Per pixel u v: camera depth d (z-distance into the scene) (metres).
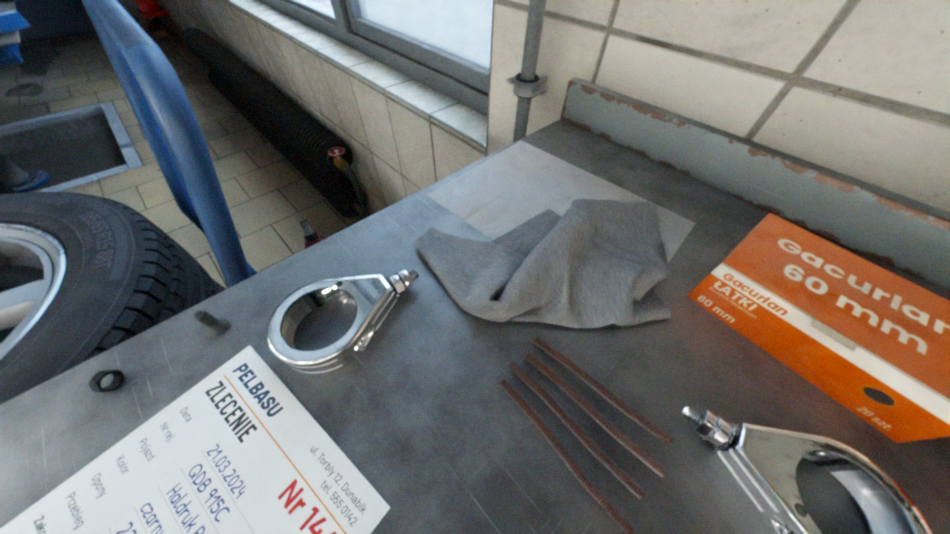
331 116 1.174
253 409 0.182
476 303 0.209
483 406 0.187
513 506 0.157
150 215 1.546
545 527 0.152
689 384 0.200
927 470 0.173
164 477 0.160
